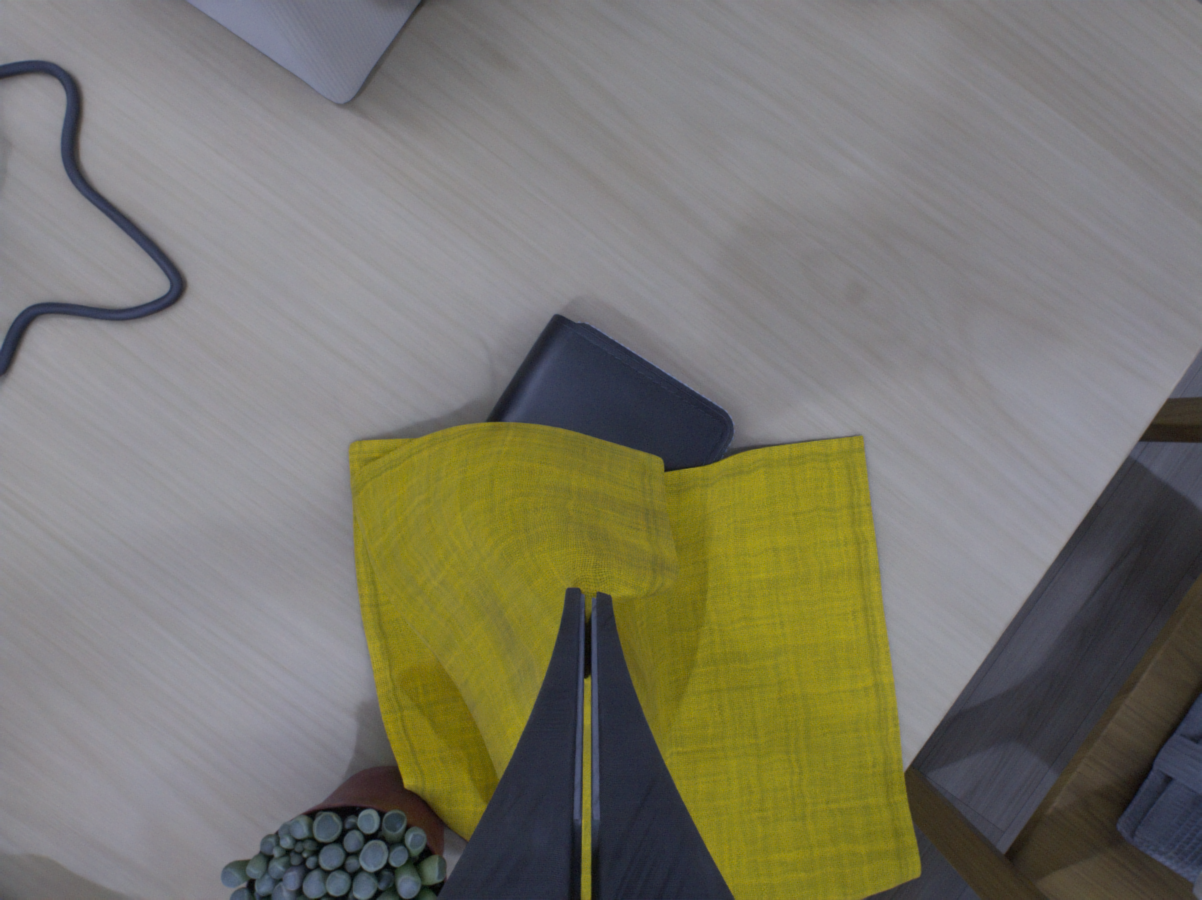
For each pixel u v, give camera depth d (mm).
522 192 299
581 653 163
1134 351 308
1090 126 308
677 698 295
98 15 293
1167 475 1092
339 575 295
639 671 233
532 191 299
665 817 114
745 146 302
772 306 302
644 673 245
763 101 303
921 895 1075
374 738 296
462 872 104
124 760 292
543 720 138
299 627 295
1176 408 993
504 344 298
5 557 290
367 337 296
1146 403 308
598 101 300
